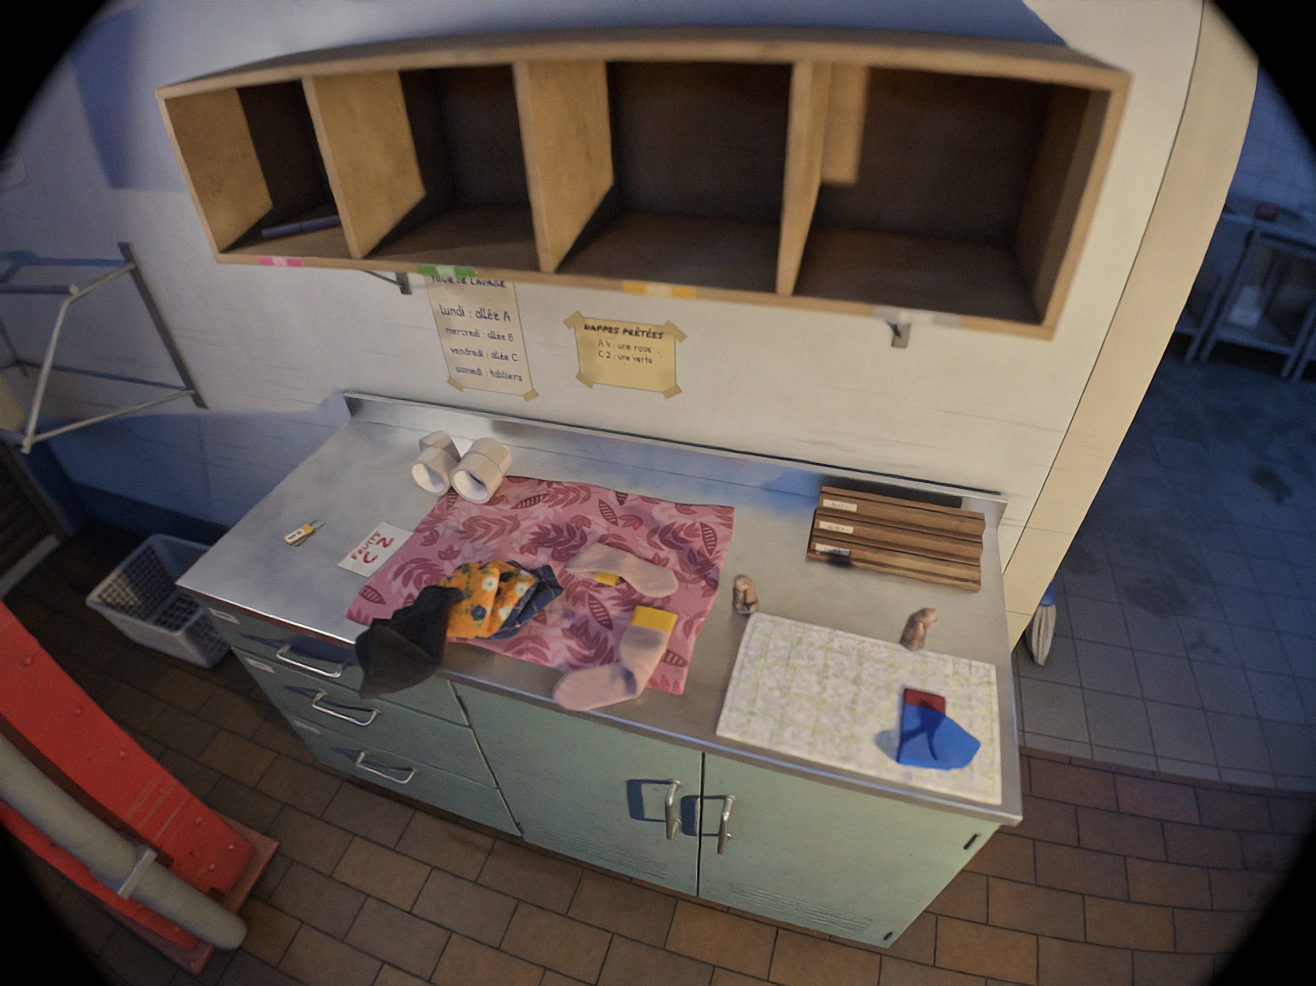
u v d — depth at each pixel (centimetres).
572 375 134.7
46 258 163.4
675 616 108.5
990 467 118.6
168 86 84.1
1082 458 111.4
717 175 99.6
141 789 121.4
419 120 100.5
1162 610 209.5
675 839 121.6
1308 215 309.3
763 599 111.6
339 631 108.7
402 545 124.3
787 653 102.4
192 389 178.3
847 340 111.6
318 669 113.8
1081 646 200.7
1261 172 311.2
